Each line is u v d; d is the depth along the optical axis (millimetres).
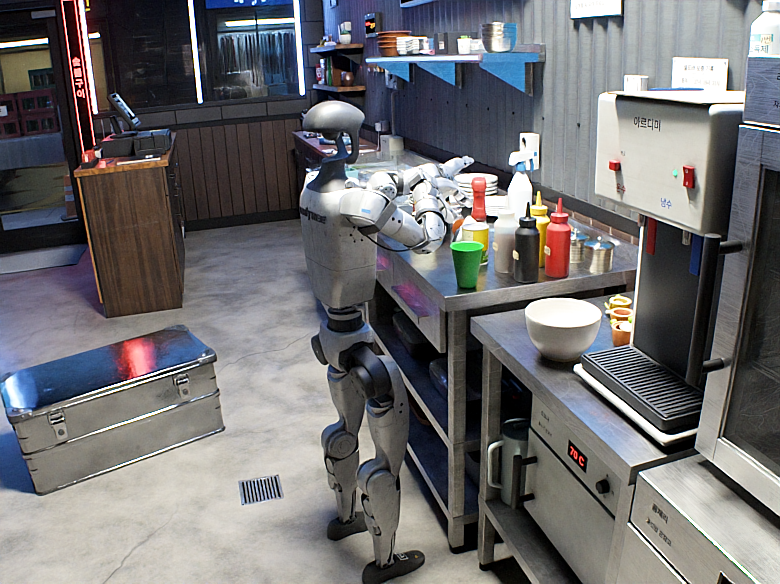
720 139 837
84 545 1971
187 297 4165
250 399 2877
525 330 1503
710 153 847
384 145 3810
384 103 4026
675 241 1101
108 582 1818
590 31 1835
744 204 815
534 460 1546
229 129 5597
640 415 1073
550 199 2208
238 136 5639
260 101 5590
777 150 745
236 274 4569
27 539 1990
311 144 4481
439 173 1793
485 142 2679
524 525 1635
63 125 5273
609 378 1153
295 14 5422
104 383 2304
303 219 1580
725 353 889
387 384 1588
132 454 2408
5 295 4373
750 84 773
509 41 2094
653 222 1098
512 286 1638
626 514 1059
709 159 850
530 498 1586
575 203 2054
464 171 2920
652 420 1037
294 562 1907
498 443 1656
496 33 2079
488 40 2103
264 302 4020
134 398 2358
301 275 4483
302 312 3838
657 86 1573
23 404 2161
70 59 5001
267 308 3922
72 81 5064
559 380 1269
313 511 2137
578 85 1948
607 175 1095
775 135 744
